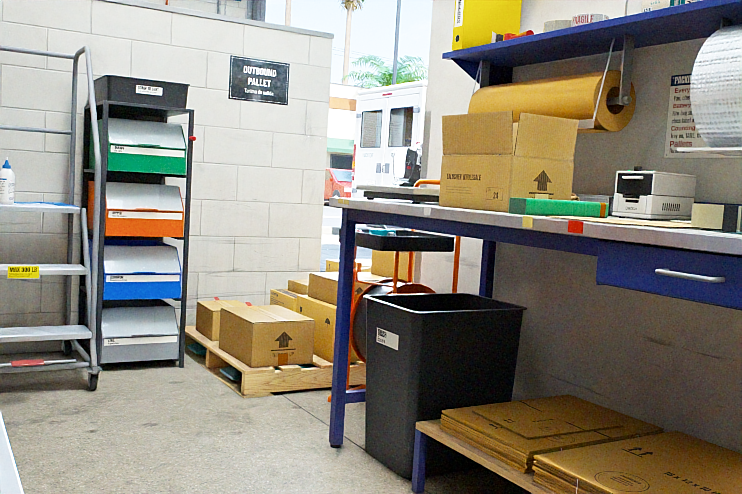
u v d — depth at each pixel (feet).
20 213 12.434
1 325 12.459
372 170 40.615
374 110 40.459
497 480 8.331
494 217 6.288
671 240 4.792
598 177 8.527
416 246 9.901
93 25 12.702
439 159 11.178
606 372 8.393
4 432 1.027
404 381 8.161
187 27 13.474
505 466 6.728
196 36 13.568
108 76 11.451
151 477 7.847
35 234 12.577
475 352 8.392
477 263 10.379
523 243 6.206
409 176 24.925
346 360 8.977
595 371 8.531
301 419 10.046
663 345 7.750
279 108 14.482
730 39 6.059
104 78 11.640
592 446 6.707
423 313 7.932
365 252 35.181
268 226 14.608
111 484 7.613
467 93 10.617
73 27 12.553
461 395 8.376
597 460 6.357
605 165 8.441
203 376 11.892
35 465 7.978
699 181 7.412
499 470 6.707
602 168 8.478
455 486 8.092
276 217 14.672
